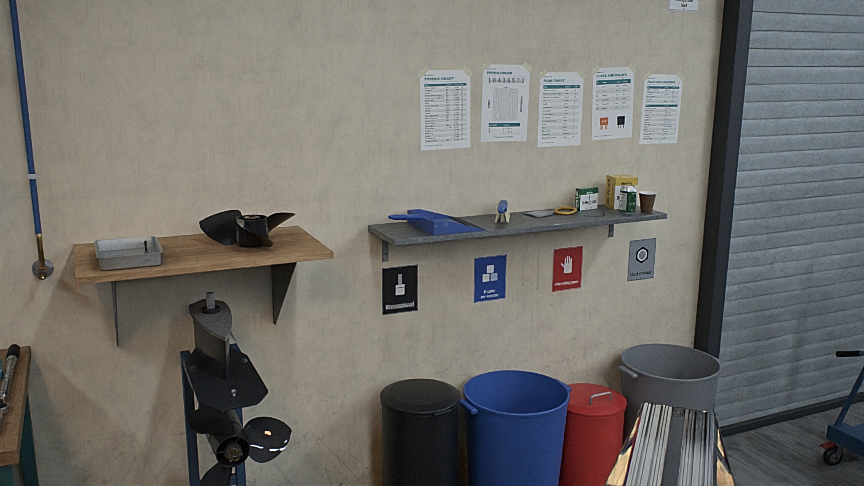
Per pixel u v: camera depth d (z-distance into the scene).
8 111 2.348
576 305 3.411
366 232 2.921
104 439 2.675
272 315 2.834
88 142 2.458
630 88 3.286
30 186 2.391
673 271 3.607
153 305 2.649
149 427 2.732
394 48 2.815
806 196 3.750
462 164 3.029
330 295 2.913
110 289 2.579
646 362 3.600
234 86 2.608
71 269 2.516
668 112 3.398
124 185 2.529
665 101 3.378
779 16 3.437
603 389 3.334
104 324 2.595
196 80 2.554
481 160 3.061
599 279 3.434
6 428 1.951
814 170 3.735
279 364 2.886
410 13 2.812
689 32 3.355
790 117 3.595
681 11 3.314
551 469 3.002
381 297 3.004
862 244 3.996
